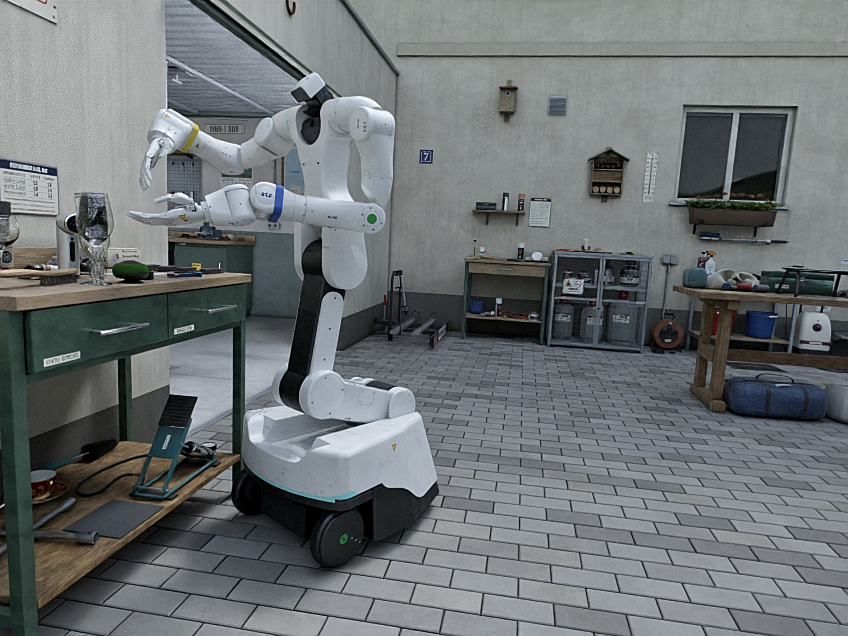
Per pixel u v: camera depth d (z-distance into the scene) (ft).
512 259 19.145
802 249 19.150
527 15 19.610
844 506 7.741
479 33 19.943
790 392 11.648
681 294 19.969
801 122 18.663
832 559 6.338
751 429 11.022
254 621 4.826
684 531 6.801
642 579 5.748
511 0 19.632
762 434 10.757
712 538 6.666
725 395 12.383
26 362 3.898
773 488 8.223
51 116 6.016
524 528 6.670
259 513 6.651
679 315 20.071
